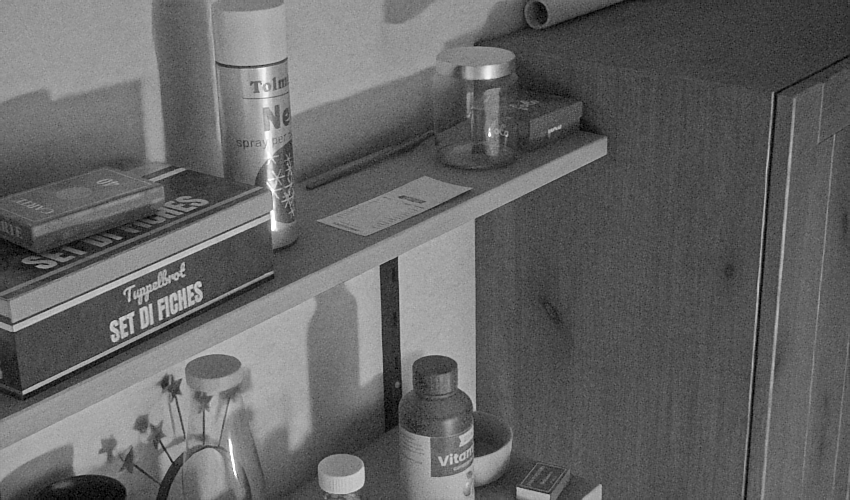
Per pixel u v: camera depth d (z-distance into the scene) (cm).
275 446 136.6
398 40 137.9
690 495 148.4
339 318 140.1
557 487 135.4
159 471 124.6
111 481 113.4
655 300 143.5
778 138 129.5
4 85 102.9
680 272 140.5
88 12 107.4
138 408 120.8
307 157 131.0
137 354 96.2
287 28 125.1
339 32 130.7
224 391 129.0
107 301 94.4
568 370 153.5
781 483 146.4
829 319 147.7
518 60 144.7
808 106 130.1
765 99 128.9
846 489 164.9
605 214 144.0
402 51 138.7
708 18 156.5
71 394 91.9
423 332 152.2
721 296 138.4
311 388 139.0
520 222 151.3
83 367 93.9
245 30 105.9
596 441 154.2
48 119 106.7
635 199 141.2
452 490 128.2
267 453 135.8
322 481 119.8
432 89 144.0
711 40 147.0
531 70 144.2
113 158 112.5
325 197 124.9
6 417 88.3
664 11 160.2
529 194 149.3
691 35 149.2
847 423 159.9
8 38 102.3
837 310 149.0
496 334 158.4
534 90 144.8
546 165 132.3
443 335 155.4
